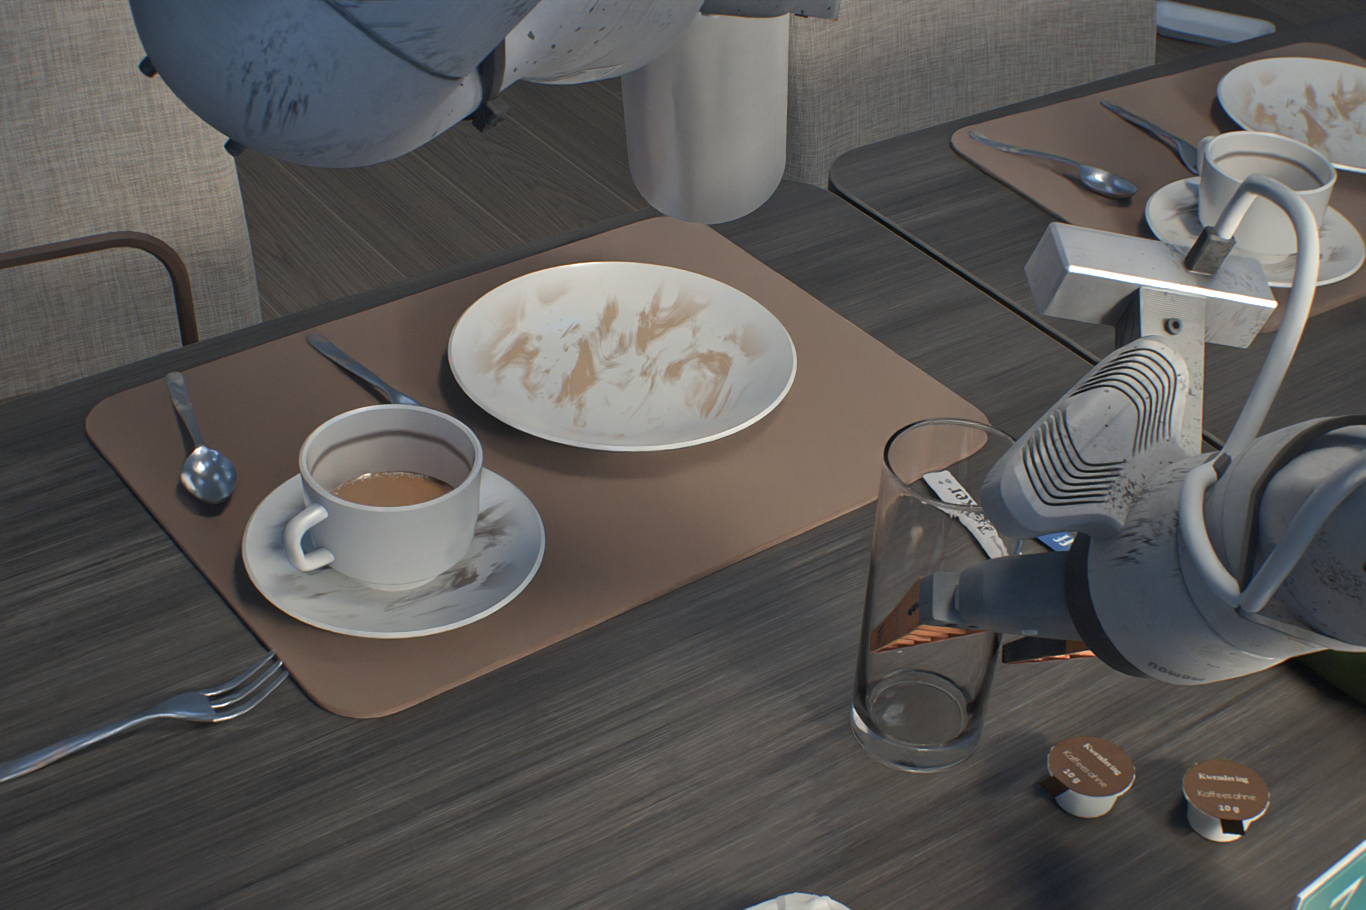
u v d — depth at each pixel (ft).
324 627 3.002
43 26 4.426
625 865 2.743
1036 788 2.910
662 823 2.813
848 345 3.842
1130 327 2.346
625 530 3.334
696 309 3.847
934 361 3.839
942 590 2.431
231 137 1.255
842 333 3.876
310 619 3.011
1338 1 12.210
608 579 3.227
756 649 3.129
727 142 2.573
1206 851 2.819
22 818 2.731
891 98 6.138
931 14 6.141
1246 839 2.842
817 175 6.018
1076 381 3.812
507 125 10.018
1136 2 6.429
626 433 3.516
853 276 4.083
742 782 2.889
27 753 2.836
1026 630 2.382
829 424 3.621
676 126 2.545
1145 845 2.824
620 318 3.834
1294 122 4.765
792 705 3.029
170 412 3.532
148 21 1.202
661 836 2.792
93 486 3.364
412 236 9.057
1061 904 2.725
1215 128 4.748
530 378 3.649
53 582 3.152
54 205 4.564
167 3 1.185
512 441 3.521
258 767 2.850
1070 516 2.151
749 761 2.925
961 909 2.709
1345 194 4.513
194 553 3.215
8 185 4.495
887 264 4.131
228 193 4.749
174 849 2.708
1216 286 2.368
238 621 3.106
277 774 2.841
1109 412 2.190
